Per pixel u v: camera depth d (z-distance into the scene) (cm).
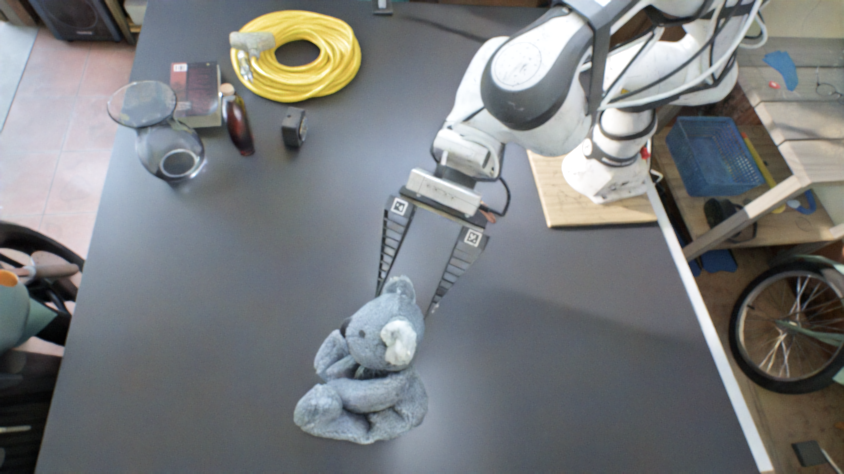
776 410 172.6
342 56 121.4
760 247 208.4
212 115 104.3
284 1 131.2
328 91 115.9
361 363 58.6
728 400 92.9
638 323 98.3
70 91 196.8
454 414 84.4
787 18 193.9
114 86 201.2
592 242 106.6
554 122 48.4
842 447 169.3
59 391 77.4
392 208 60.1
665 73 79.6
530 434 84.6
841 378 138.4
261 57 115.0
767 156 191.5
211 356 83.3
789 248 199.3
